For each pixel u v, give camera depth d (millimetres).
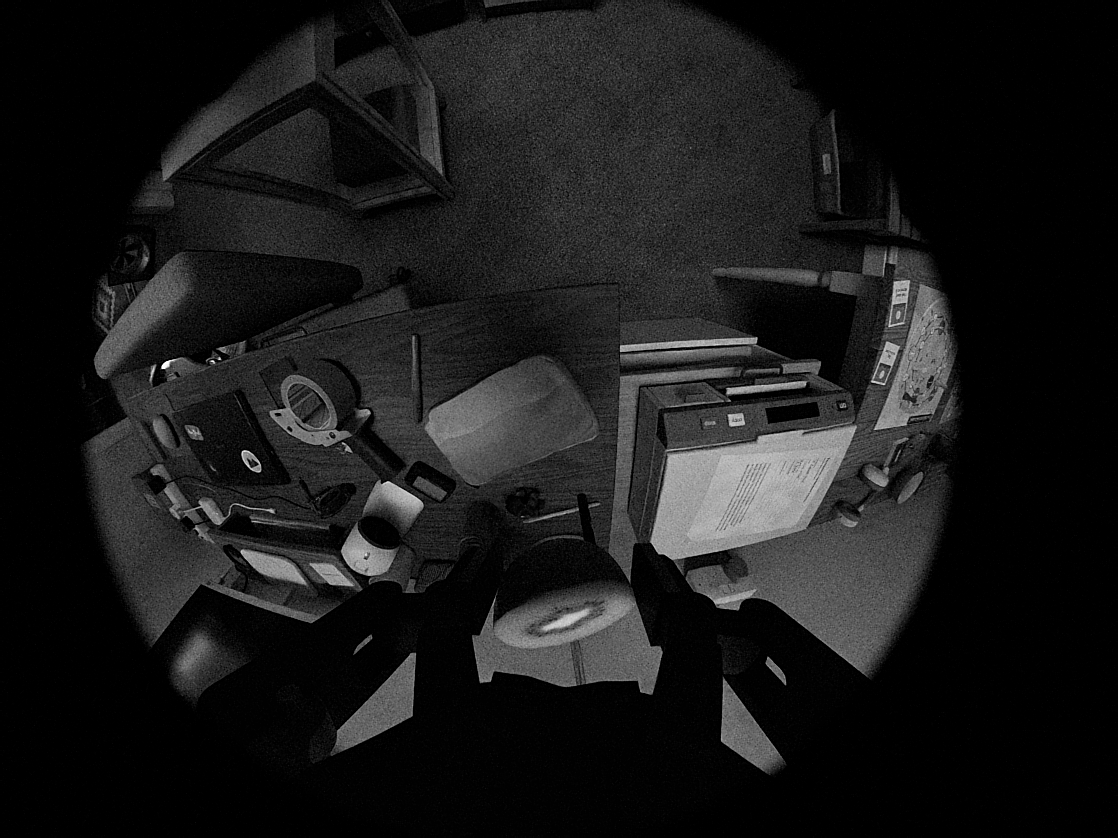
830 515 527
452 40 576
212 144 220
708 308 982
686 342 670
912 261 548
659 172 776
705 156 726
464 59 616
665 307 996
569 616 93
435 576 533
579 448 425
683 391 451
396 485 481
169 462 532
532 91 673
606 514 490
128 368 239
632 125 707
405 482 453
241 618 379
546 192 839
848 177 608
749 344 667
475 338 355
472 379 382
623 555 657
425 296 1021
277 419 356
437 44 582
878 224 452
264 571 506
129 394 1322
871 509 535
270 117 231
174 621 331
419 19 524
